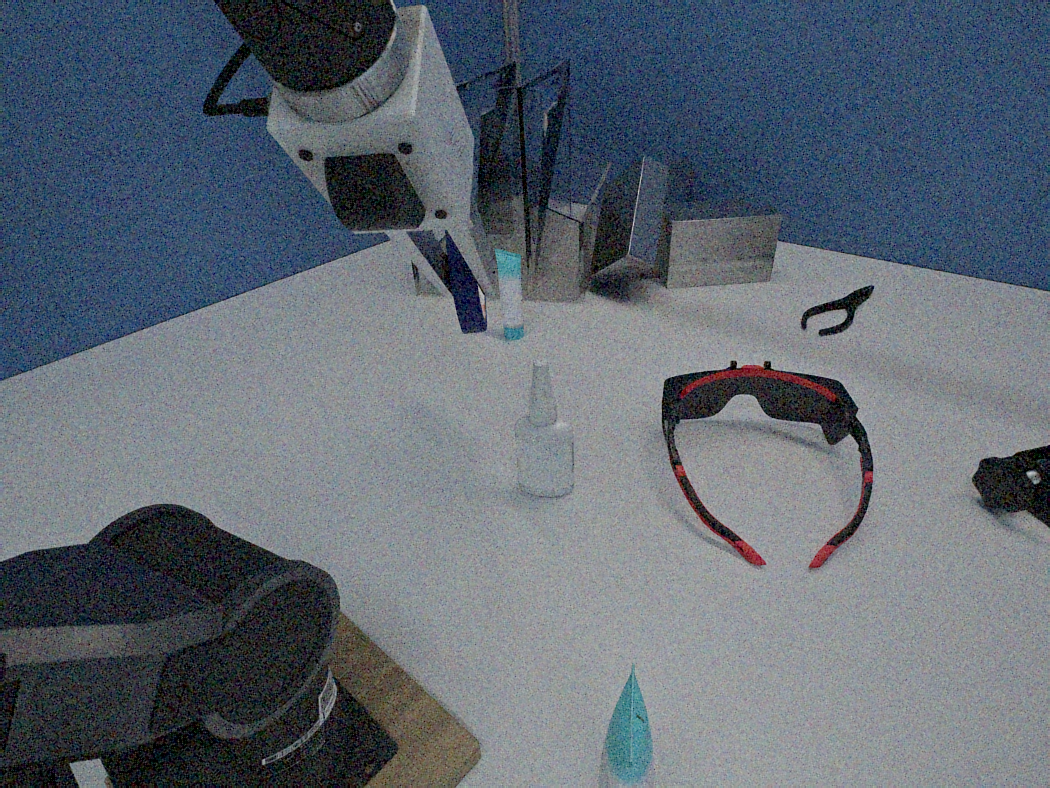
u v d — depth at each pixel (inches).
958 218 29.77
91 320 28.64
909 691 13.04
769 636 14.31
